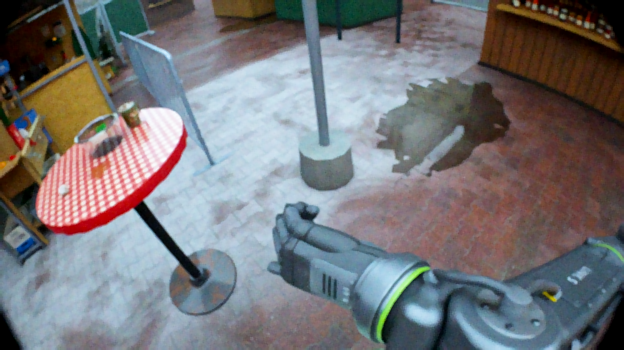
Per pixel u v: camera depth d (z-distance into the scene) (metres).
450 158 2.201
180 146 0.937
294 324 1.392
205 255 1.757
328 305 1.453
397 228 1.772
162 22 11.955
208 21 8.879
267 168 2.381
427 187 2.000
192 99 3.710
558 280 0.141
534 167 1.985
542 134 2.289
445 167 2.131
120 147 0.961
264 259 1.721
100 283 1.651
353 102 3.055
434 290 0.140
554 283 0.126
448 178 2.038
